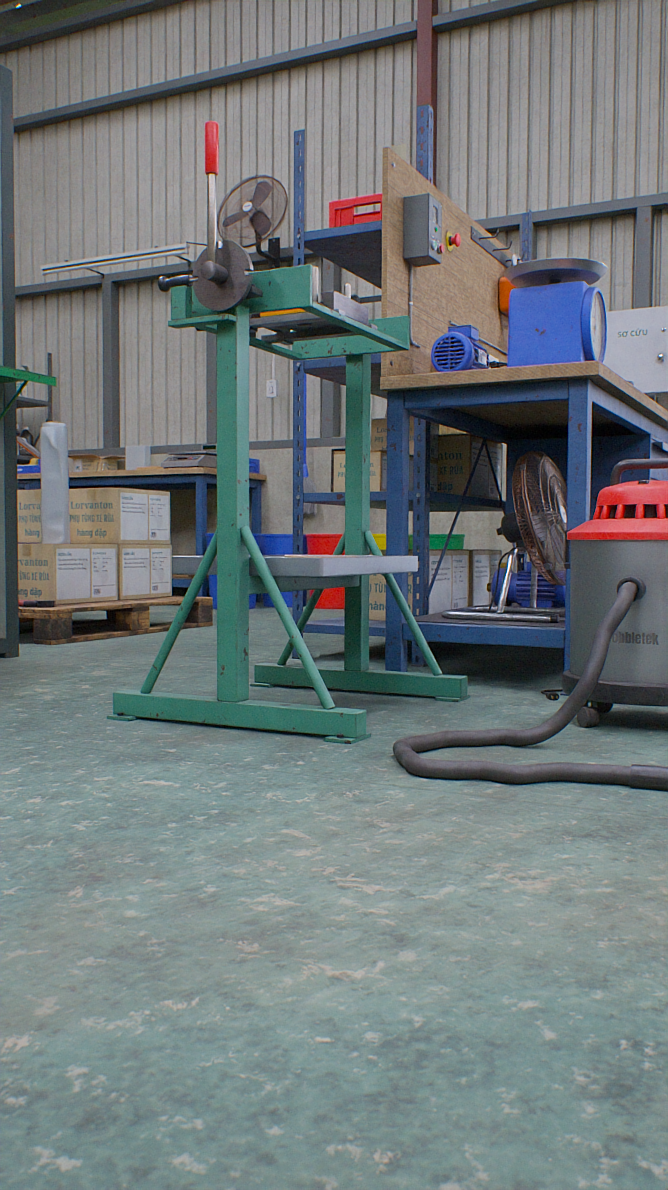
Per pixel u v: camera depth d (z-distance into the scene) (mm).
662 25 5692
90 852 1281
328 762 1817
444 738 1939
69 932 1017
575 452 2619
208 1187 615
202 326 2271
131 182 7348
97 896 1121
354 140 6543
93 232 7521
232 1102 709
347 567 2194
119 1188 614
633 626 2085
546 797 1572
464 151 6219
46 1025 821
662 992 887
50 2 7921
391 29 6290
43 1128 676
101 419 7562
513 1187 617
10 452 3421
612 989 893
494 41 6105
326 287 6567
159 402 7317
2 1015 838
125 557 4580
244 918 1057
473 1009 853
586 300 2668
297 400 3413
